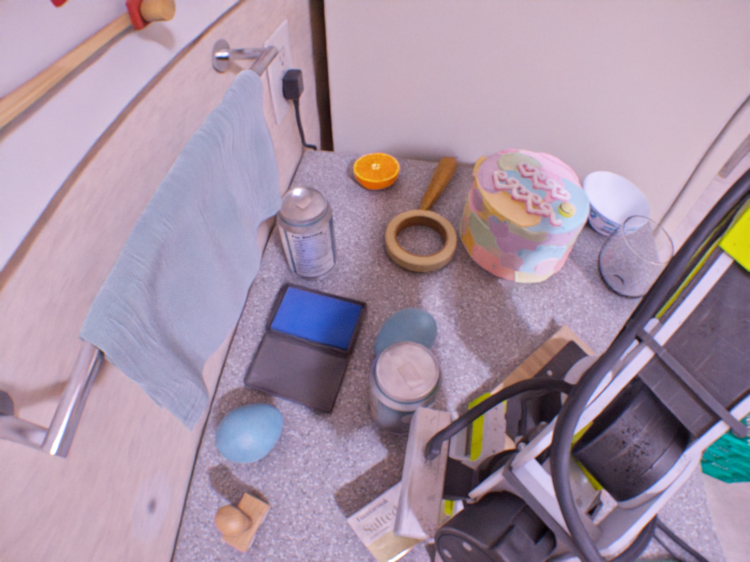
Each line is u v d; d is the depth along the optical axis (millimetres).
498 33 529
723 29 440
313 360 487
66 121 184
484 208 509
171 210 235
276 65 509
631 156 652
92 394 252
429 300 540
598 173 608
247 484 405
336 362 487
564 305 537
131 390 304
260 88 329
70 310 226
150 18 208
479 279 559
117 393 284
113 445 276
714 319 157
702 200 2009
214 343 326
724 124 556
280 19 496
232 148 307
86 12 179
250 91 315
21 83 153
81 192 223
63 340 220
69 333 226
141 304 211
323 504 396
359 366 488
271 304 533
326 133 877
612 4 448
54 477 208
